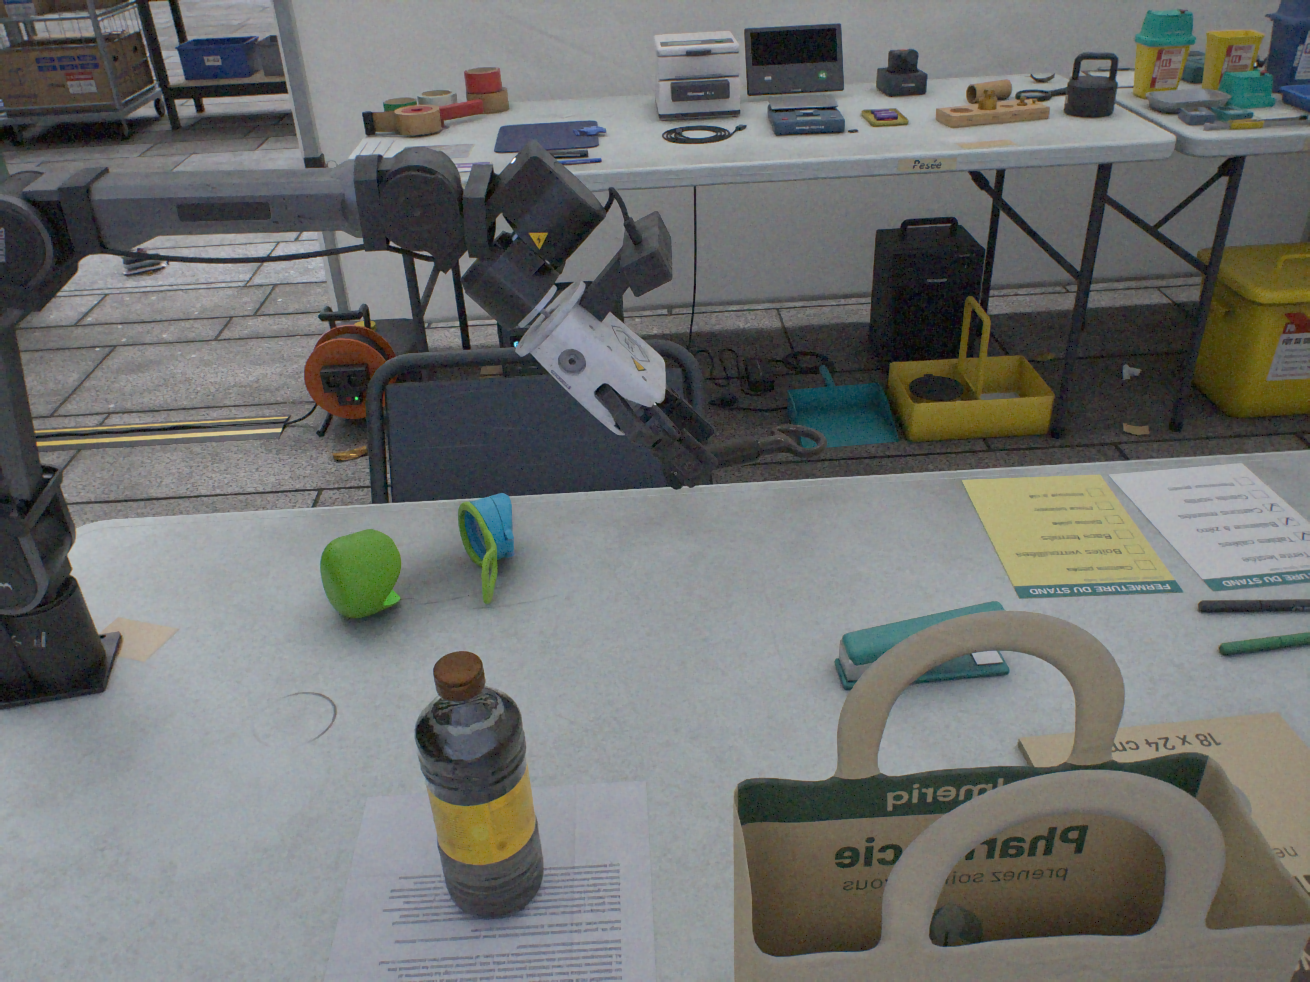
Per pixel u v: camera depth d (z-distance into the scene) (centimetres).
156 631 100.1
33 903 74.6
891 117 254.1
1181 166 323.5
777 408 292.6
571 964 68.7
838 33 277.7
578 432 137.1
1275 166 325.5
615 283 81.0
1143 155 232.0
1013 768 56.0
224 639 98.7
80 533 115.3
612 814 79.1
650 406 81.4
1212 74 261.8
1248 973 49.1
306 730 88.1
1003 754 82.4
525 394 136.9
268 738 87.5
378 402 136.7
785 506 113.7
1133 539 105.6
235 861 77.0
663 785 81.3
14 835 79.9
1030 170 321.4
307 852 77.4
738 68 260.7
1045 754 81.2
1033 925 62.8
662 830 77.6
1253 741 81.4
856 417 286.5
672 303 338.6
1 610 87.3
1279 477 114.2
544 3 292.8
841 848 58.7
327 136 308.0
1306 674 88.4
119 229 74.7
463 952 69.8
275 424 297.0
